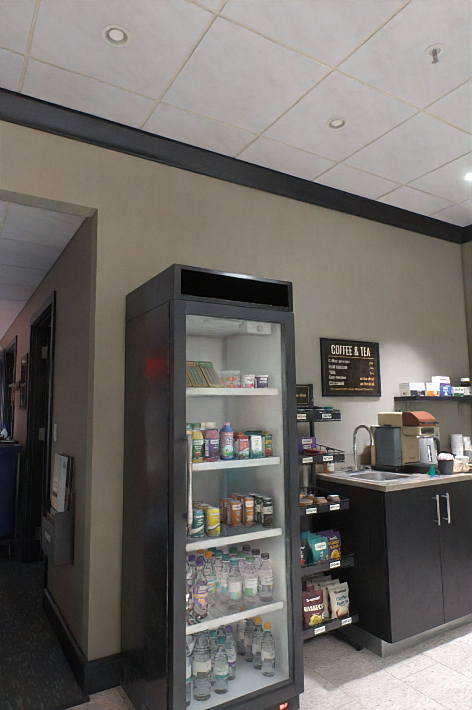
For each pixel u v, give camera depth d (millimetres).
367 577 2648
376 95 2347
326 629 2498
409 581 2599
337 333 3332
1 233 2975
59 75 2181
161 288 2064
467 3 1816
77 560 2541
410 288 3790
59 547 2580
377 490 2617
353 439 3076
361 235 3563
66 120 2440
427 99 2382
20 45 1999
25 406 4498
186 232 2796
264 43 2004
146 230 2666
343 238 3462
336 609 2585
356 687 2282
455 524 2849
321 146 2800
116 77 2198
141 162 2695
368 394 3400
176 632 1794
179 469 1869
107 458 2421
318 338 3237
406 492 2661
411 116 2529
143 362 2213
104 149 2589
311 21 1892
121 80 2219
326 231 3382
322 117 2520
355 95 2345
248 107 2429
